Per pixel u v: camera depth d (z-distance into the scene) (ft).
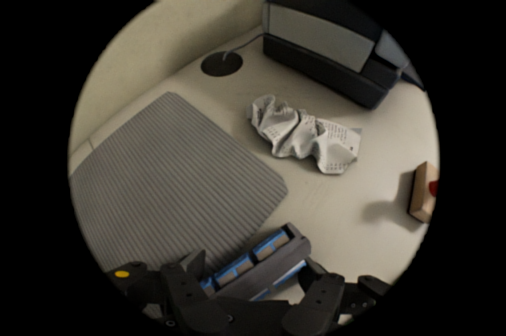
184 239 0.443
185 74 0.777
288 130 0.541
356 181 0.517
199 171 0.533
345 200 0.492
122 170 0.541
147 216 0.471
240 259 0.350
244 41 0.900
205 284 0.325
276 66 0.783
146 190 0.508
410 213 0.444
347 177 0.524
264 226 0.466
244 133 0.610
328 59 0.605
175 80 0.760
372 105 0.603
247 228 0.454
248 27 0.981
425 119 0.634
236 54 0.829
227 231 0.451
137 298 0.224
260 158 0.562
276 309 0.183
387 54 0.439
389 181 0.513
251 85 0.724
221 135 0.594
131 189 0.510
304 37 0.596
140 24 0.547
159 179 0.524
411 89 0.724
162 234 0.449
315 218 0.472
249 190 0.501
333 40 0.532
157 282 0.243
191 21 0.706
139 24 0.544
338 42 0.525
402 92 0.708
